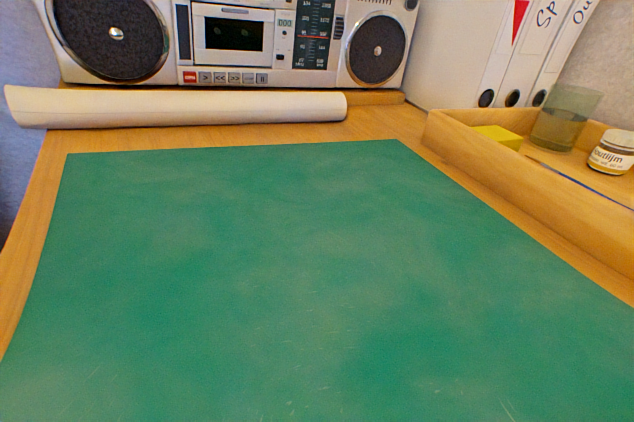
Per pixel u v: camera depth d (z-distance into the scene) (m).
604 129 0.608
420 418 0.211
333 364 0.233
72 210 0.327
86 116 0.453
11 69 0.592
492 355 0.255
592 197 0.374
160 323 0.242
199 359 0.224
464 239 0.371
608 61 0.626
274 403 0.208
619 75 0.615
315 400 0.212
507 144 0.558
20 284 0.258
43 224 0.311
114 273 0.272
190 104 0.501
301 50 0.625
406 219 0.388
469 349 0.257
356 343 0.249
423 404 0.219
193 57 0.591
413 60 0.747
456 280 0.317
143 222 0.326
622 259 0.359
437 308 0.286
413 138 0.604
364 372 0.231
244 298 0.269
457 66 0.648
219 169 0.425
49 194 0.347
